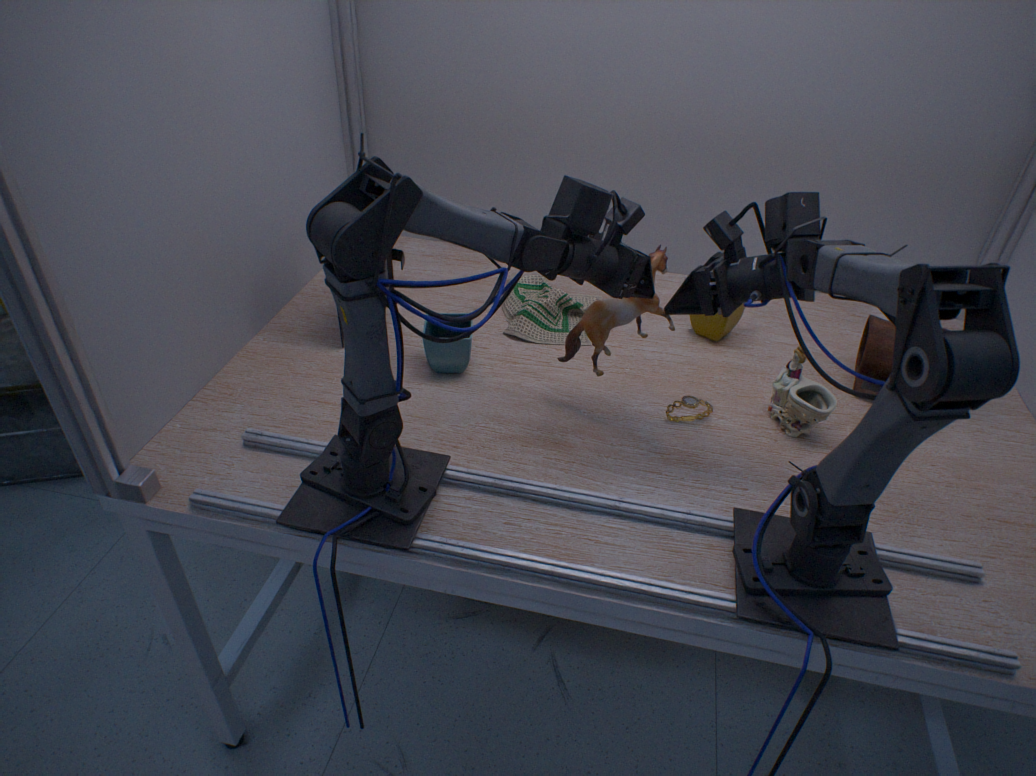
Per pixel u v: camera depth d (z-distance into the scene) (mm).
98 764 1428
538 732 1521
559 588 907
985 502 1069
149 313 1049
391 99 1543
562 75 1437
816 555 856
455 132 1555
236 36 1143
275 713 1529
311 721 1518
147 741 1469
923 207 1438
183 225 1092
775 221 920
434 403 1206
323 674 1607
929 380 620
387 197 739
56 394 888
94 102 886
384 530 937
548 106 1480
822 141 1406
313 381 1241
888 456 748
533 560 917
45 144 826
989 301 637
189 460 1066
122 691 1554
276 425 1141
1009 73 1272
